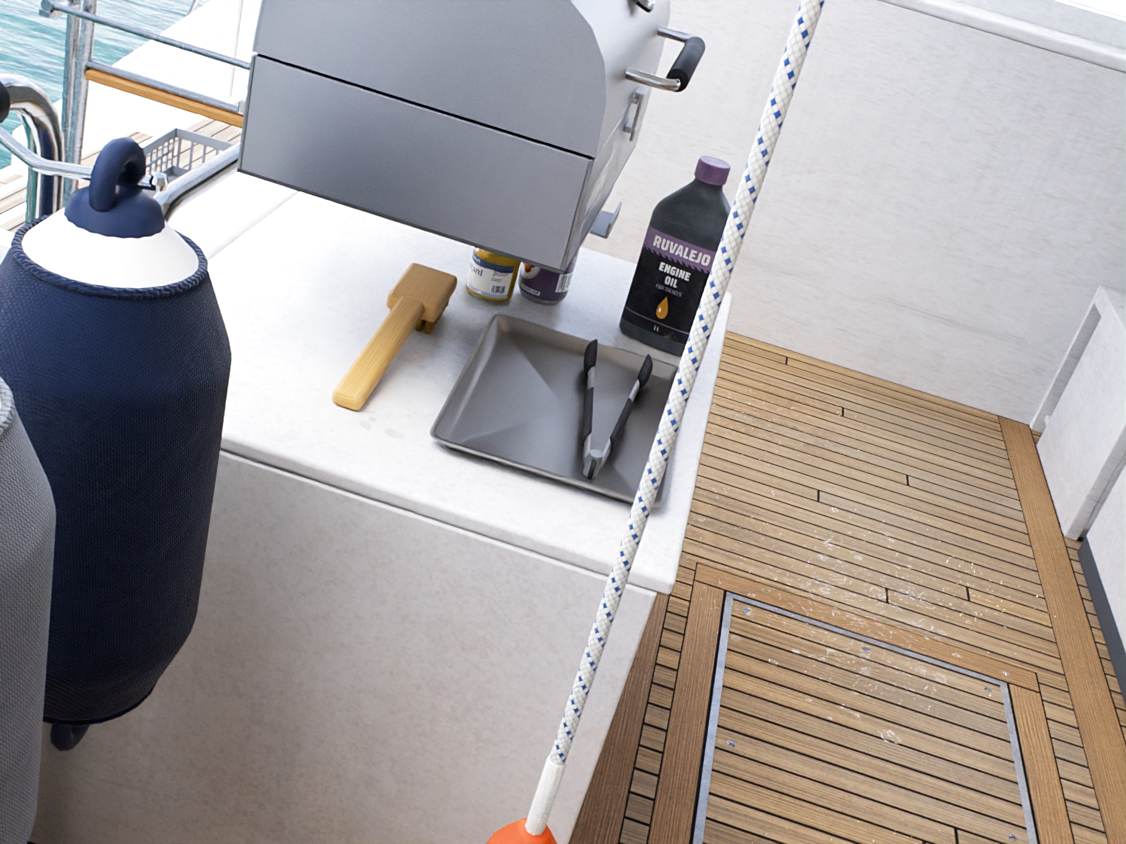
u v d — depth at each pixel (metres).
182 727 1.348
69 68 2.424
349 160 1.157
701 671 2.064
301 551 1.214
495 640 1.216
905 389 3.276
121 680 1.003
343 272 1.539
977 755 2.054
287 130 1.156
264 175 1.180
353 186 1.167
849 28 2.937
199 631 1.284
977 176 3.027
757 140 0.580
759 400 3.003
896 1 2.892
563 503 1.213
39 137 0.964
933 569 2.527
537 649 1.211
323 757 1.327
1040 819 1.957
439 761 1.298
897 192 3.080
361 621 1.237
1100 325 2.983
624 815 1.750
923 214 3.091
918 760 2.007
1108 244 3.038
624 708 1.940
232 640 1.280
